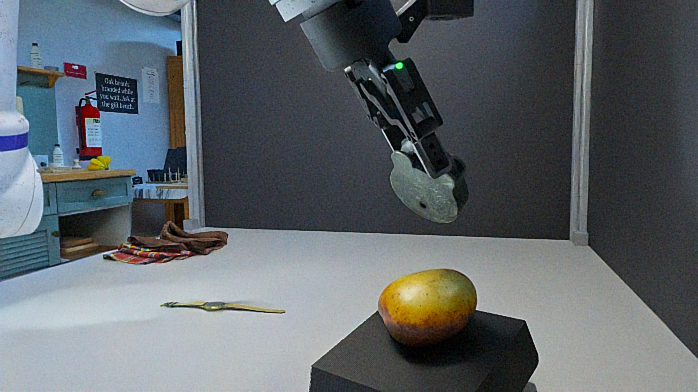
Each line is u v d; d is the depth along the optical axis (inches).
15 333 30.99
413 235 62.92
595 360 26.19
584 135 55.79
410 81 14.82
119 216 129.91
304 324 31.97
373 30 15.40
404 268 46.16
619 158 42.78
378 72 15.65
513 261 48.41
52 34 133.71
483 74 59.53
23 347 28.78
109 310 35.17
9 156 32.11
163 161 178.02
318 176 66.15
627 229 40.03
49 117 132.12
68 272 46.12
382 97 16.53
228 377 24.74
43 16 131.03
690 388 23.10
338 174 65.40
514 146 59.33
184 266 47.93
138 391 23.42
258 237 62.78
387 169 63.62
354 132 64.33
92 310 35.22
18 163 32.98
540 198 59.08
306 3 14.81
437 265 47.16
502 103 59.26
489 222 60.87
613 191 44.70
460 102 60.52
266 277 43.55
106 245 131.96
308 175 66.51
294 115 66.28
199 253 53.72
